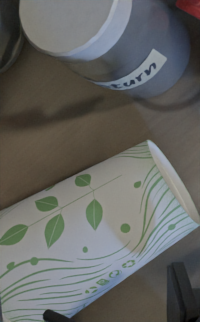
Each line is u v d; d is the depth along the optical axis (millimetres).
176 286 231
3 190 380
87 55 254
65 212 282
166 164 320
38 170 368
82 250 277
